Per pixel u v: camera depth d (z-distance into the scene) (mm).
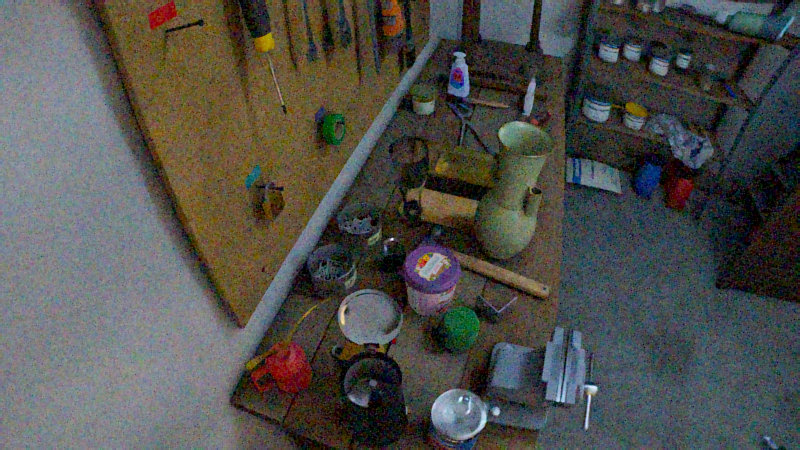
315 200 907
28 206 320
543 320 867
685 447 1331
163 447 571
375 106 1147
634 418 1456
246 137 618
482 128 1375
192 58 462
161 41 404
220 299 694
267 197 661
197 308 634
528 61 1697
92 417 425
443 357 822
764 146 2027
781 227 1500
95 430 430
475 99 1481
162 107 437
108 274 442
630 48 1881
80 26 329
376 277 967
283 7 617
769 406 1404
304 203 859
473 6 1719
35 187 324
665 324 1753
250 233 685
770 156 2051
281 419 737
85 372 413
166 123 450
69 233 375
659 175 2248
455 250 1015
